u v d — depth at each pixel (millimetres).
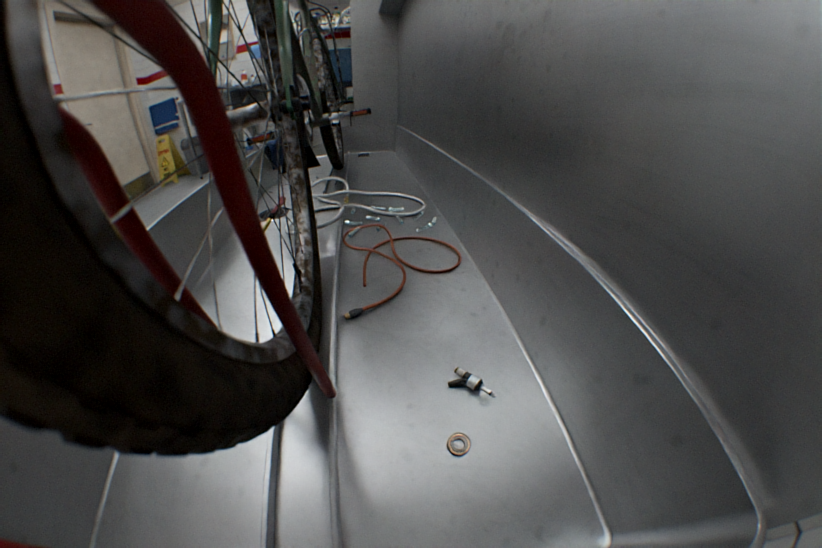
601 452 218
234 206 106
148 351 60
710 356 118
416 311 466
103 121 1344
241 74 1907
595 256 252
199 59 54
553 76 243
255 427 126
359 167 1256
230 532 187
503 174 431
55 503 94
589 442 240
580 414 263
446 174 704
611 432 210
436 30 577
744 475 64
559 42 209
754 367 79
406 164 1263
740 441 78
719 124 83
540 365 354
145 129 1895
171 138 2251
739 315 94
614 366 217
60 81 688
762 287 76
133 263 65
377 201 869
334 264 577
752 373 80
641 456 164
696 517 87
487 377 360
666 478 130
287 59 222
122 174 1770
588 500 210
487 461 267
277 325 435
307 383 259
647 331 182
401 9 920
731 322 101
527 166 356
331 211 808
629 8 105
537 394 333
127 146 1761
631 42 124
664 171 145
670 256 156
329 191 964
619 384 208
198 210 533
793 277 52
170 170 2262
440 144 751
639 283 194
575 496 217
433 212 800
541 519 205
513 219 405
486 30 348
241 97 2104
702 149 104
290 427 299
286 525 205
